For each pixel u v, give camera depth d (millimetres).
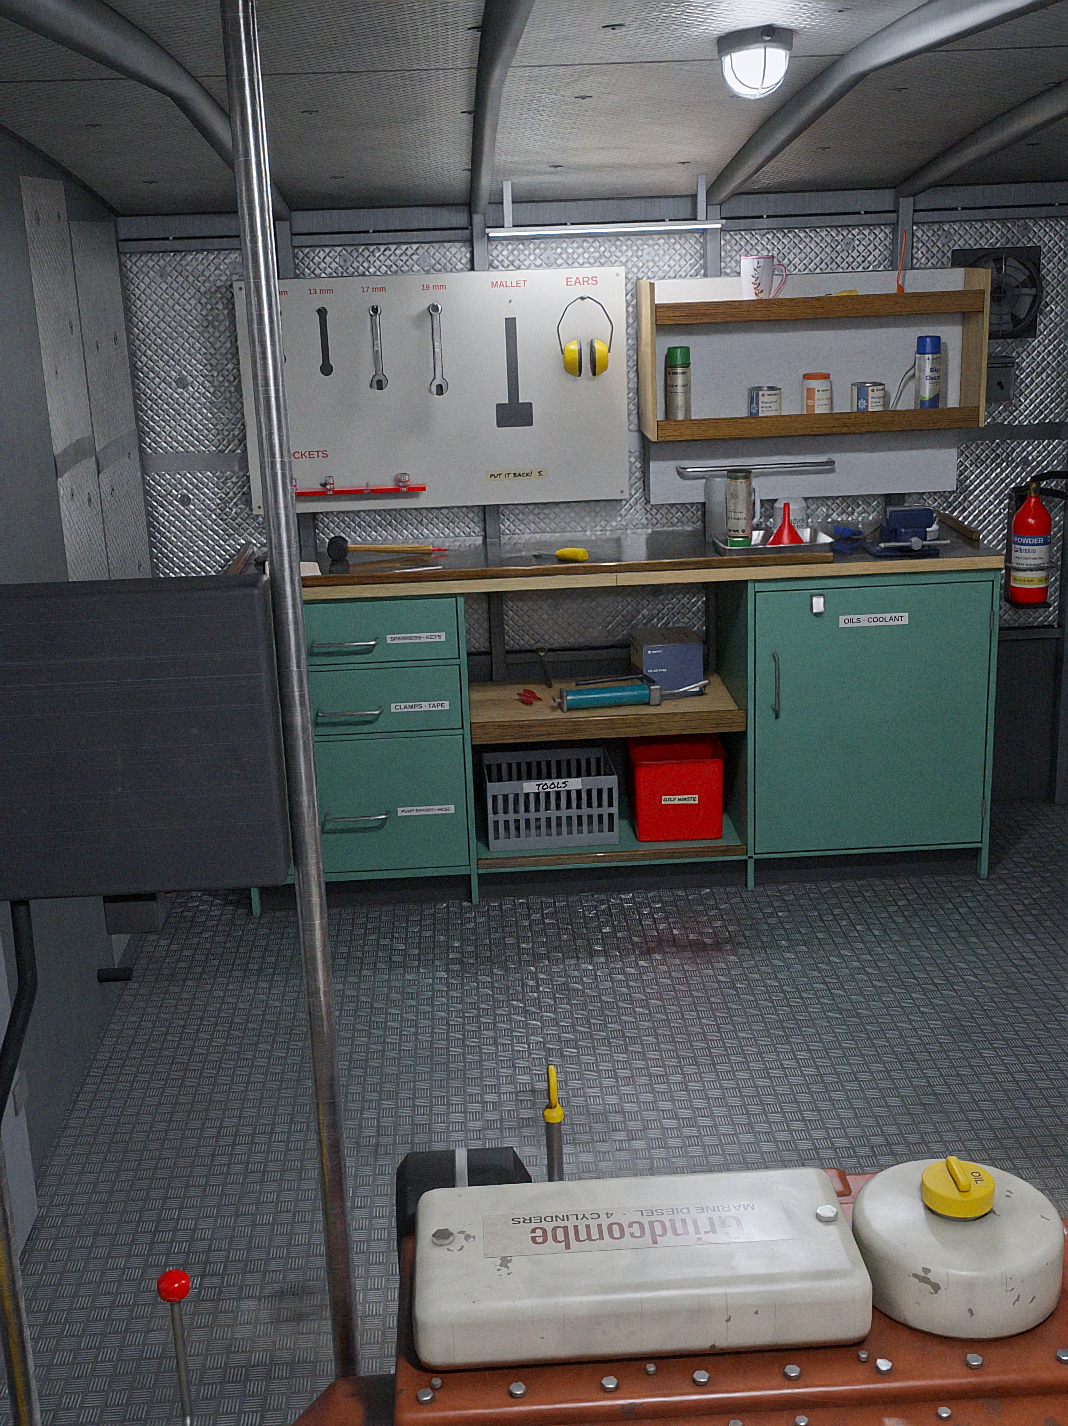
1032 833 4817
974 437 4764
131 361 4579
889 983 3911
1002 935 4148
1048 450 4784
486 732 4327
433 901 4487
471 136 3633
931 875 4539
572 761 4782
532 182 4234
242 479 4687
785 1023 3735
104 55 2165
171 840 1793
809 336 4478
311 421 4465
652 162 4046
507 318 4415
